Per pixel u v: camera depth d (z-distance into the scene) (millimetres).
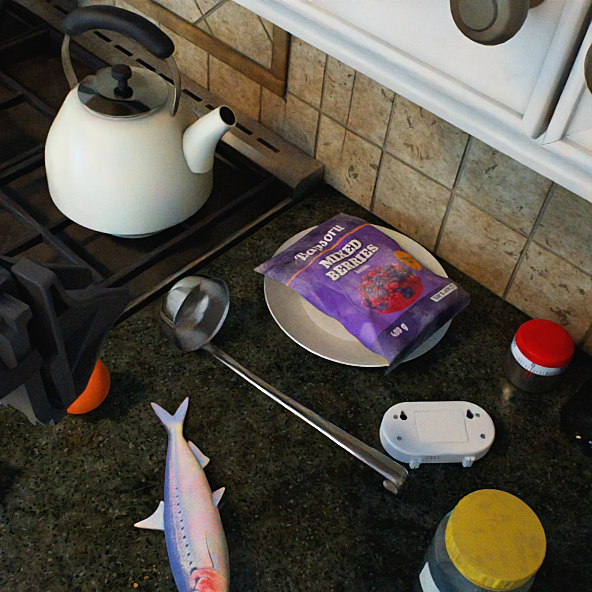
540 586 671
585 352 850
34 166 937
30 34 1117
